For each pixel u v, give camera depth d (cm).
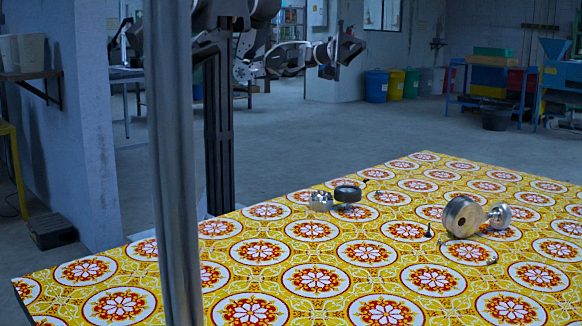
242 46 134.7
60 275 68.2
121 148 349.2
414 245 81.4
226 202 132.9
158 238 27.3
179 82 24.6
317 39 714.3
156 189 26.3
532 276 69.4
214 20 113.2
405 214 95.7
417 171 125.9
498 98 613.5
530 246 80.0
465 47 895.2
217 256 76.8
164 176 25.2
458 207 81.9
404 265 74.2
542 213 95.6
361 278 70.3
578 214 94.6
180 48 24.0
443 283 68.4
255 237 84.3
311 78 739.6
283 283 68.8
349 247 80.7
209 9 111.7
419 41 857.4
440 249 79.7
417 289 66.9
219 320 59.2
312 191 109.1
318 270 72.7
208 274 70.9
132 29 90.5
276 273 71.7
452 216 82.1
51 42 217.0
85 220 222.0
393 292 66.3
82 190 216.4
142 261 74.1
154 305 61.9
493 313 60.0
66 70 205.0
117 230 223.9
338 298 64.8
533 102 582.9
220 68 121.6
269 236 84.8
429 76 821.1
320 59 123.4
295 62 132.3
